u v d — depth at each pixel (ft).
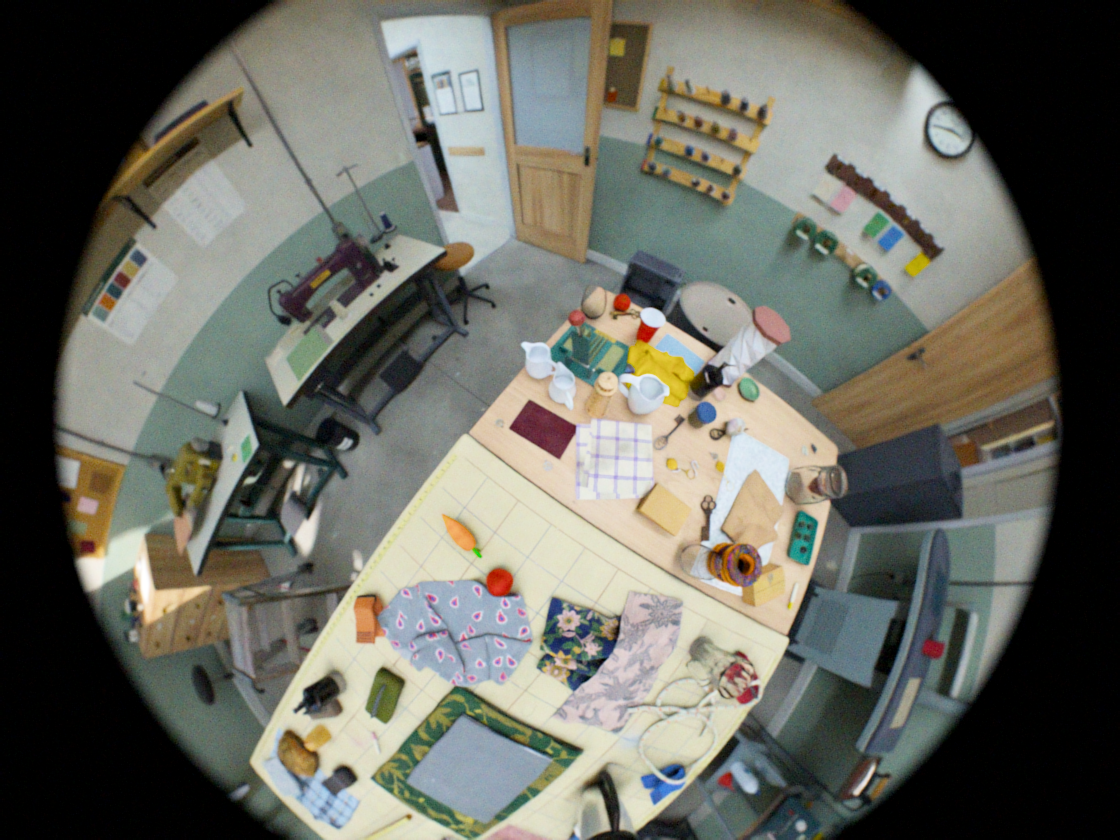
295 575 3.128
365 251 3.095
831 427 5.196
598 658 1.322
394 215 3.891
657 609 1.554
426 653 1.341
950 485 1.510
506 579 1.542
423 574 1.650
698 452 2.119
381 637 1.403
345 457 4.800
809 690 2.314
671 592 1.622
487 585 1.530
